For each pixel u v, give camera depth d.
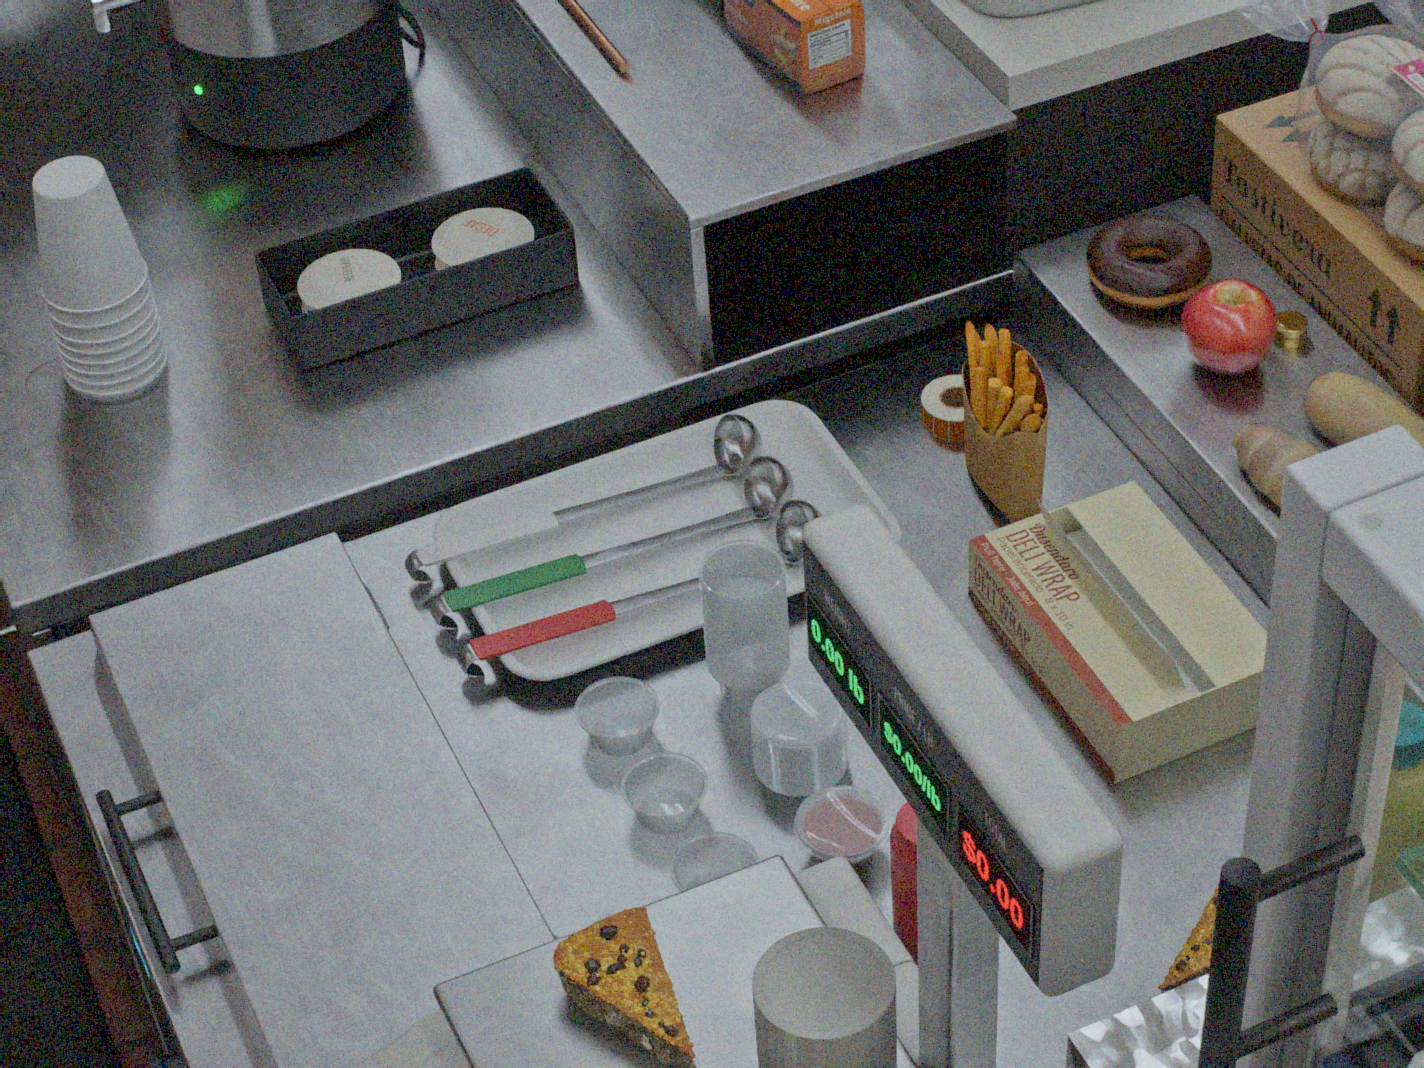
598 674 2.078
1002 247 2.412
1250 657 1.966
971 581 2.098
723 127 2.298
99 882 2.906
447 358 2.352
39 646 2.200
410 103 2.644
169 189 2.565
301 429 2.295
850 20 2.298
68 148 2.628
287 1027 1.806
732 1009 1.653
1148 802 1.950
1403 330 2.126
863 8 2.300
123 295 2.287
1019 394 2.115
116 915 2.692
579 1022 1.653
